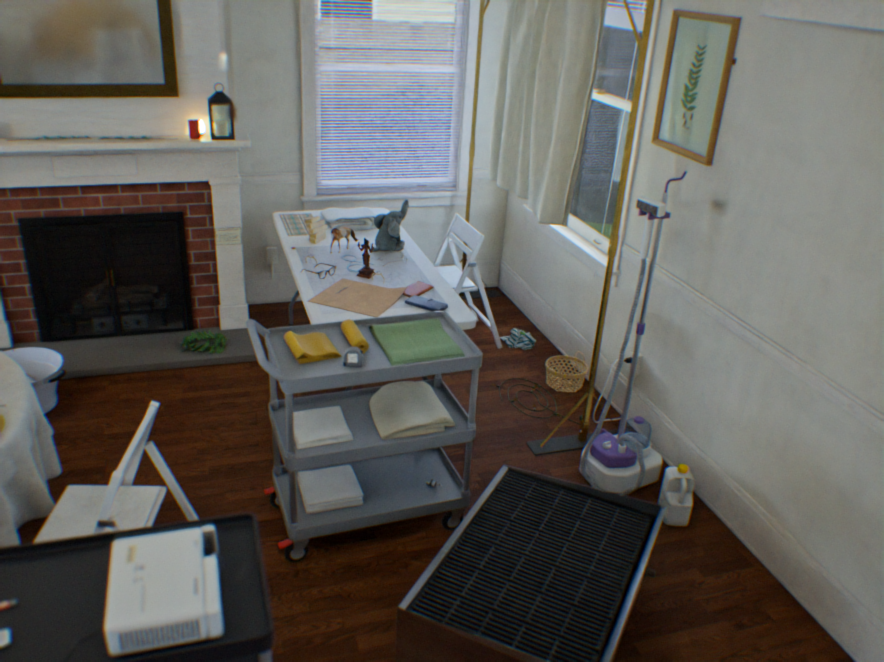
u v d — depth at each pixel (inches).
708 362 139.25
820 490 115.39
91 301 186.55
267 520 131.86
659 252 151.22
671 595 120.83
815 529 117.00
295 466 113.70
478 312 201.90
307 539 121.37
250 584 73.30
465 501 128.88
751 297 126.69
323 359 115.06
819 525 116.13
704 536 134.14
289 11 183.54
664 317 151.51
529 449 155.78
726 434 136.00
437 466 137.53
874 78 99.72
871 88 100.33
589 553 110.13
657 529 111.64
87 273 193.98
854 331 106.75
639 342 135.51
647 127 151.31
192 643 66.56
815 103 109.79
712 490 140.40
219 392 169.22
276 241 207.52
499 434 160.19
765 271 122.96
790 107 114.53
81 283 194.60
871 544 106.80
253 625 68.80
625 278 164.29
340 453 115.57
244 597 71.76
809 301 114.41
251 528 80.50
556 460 152.78
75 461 143.66
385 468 136.13
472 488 143.15
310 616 113.09
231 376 175.88
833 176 107.89
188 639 65.54
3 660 63.62
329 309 141.97
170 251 198.01
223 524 80.69
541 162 161.71
